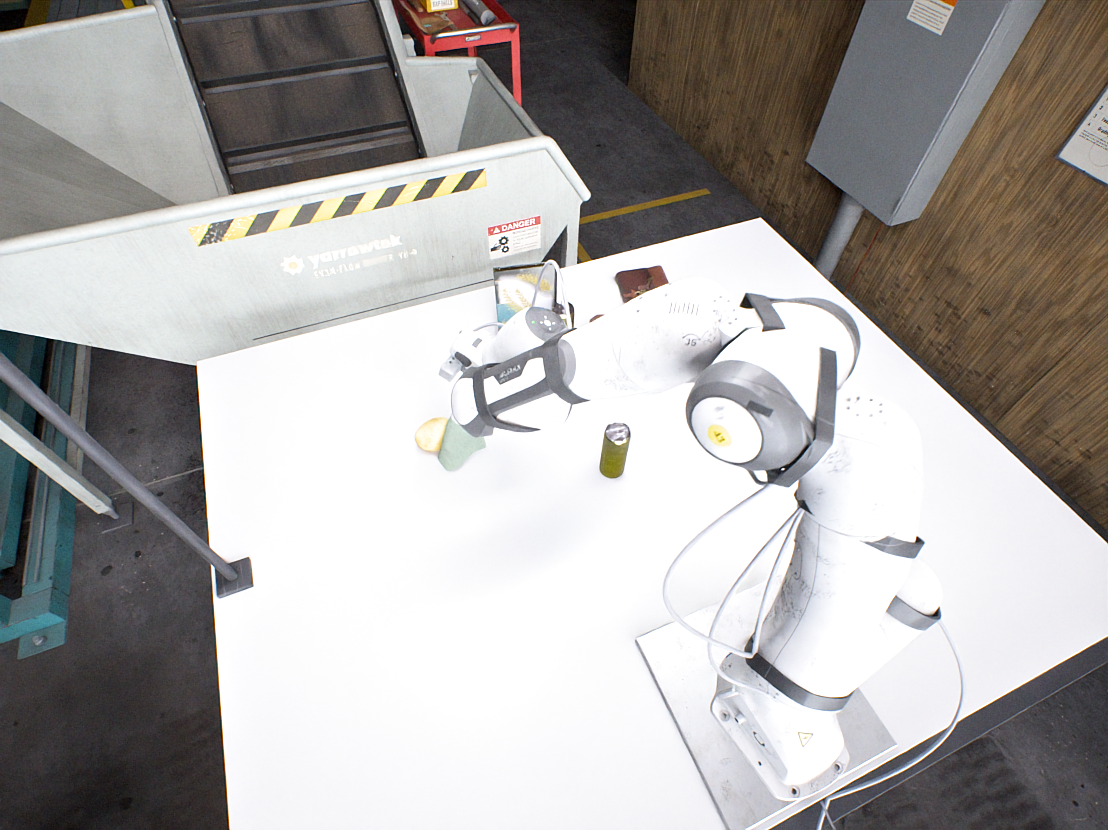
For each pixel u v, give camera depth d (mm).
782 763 836
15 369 610
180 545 1868
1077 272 1810
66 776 1484
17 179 1615
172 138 1965
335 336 1439
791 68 2594
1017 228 1932
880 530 530
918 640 1017
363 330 1454
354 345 1422
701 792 875
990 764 1540
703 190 3166
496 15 2574
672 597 1056
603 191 3143
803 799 872
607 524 1142
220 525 1125
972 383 2249
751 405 484
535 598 1050
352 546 1104
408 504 1160
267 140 2172
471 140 2141
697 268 1625
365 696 947
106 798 1457
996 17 1667
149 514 1934
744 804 853
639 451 1248
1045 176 1812
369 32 2266
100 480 2006
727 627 1008
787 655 615
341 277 1537
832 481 528
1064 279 1849
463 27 2494
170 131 1963
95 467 2037
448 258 1625
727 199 3119
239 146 2147
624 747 909
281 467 1207
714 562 1098
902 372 1401
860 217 2495
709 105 3187
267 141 2172
